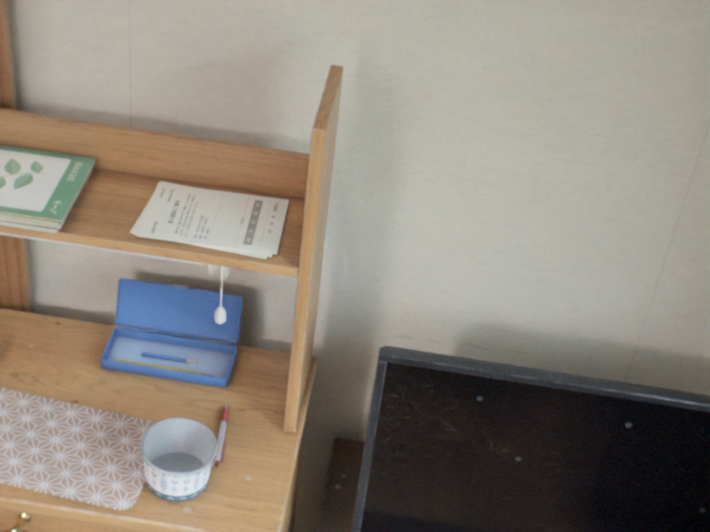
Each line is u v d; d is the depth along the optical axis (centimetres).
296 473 216.1
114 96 193.6
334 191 199.3
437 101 186.9
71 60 190.6
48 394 195.1
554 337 211.9
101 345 206.1
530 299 207.6
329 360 221.6
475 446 187.0
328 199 186.7
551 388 178.0
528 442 185.1
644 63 178.9
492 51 180.7
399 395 182.6
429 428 185.9
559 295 206.3
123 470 182.9
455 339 215.0
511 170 192.7
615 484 188.1
